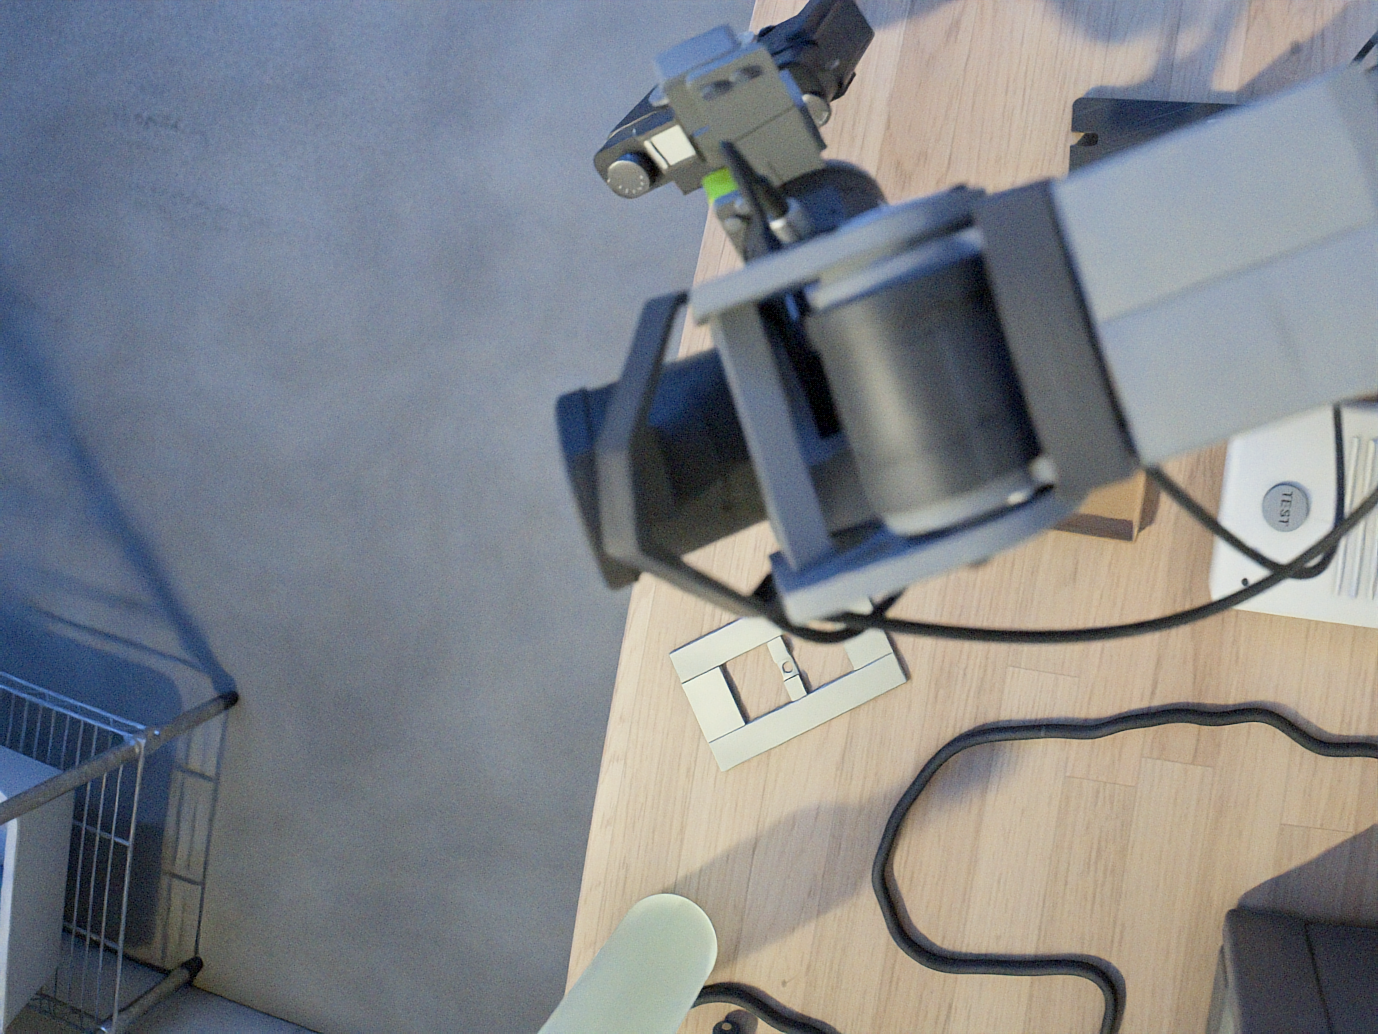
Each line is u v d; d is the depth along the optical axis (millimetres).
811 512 234
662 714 510
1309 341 206
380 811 1275
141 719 1288
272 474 1362
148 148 1451
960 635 276
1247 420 207
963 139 570
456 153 1456
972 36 582
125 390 1380
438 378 1393
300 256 1423
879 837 499
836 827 500
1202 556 529
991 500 214
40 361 1385
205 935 1230
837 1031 479
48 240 1421
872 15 584
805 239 314
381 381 1391
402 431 1378
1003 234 219
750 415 235
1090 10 585
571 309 1414
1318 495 501
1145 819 502
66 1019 1046
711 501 260
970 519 221
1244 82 578
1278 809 504
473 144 1458
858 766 506
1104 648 519
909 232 226
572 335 1408
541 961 1241
